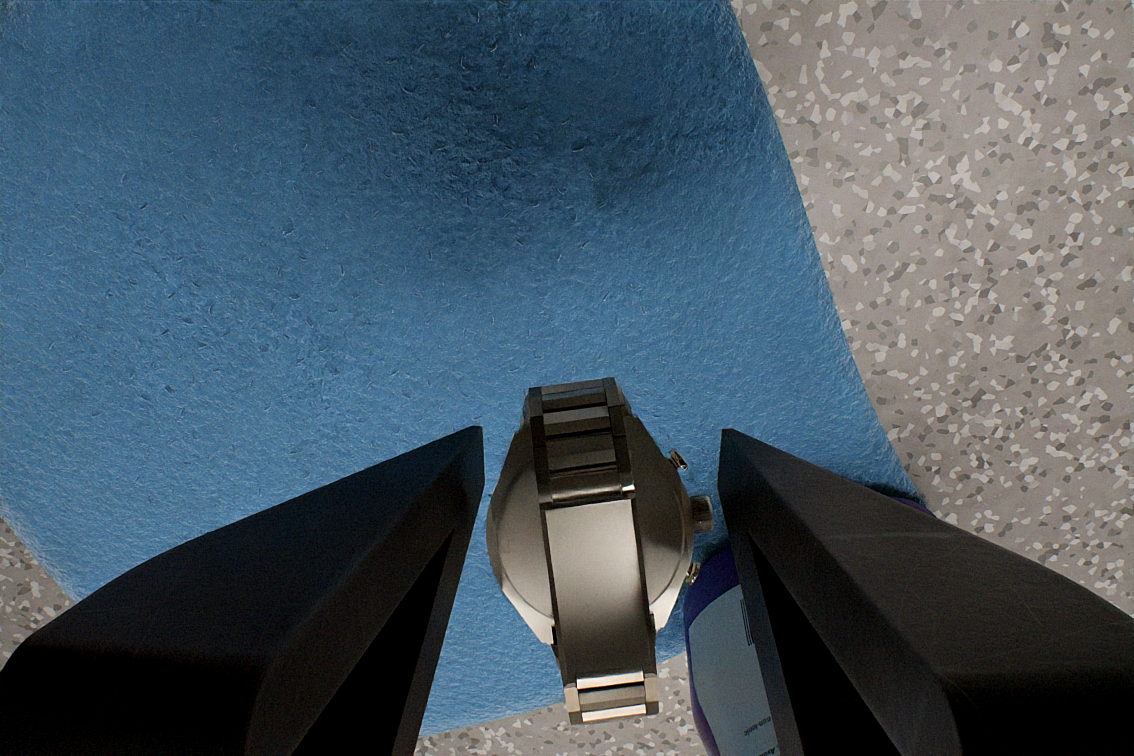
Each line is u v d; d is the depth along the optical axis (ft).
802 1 0.738
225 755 0.229
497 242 0.824
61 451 0.931
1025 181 0.790
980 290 0.833
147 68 0.770
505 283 0.837
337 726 0.362
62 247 0.842
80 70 0.773
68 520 0.966
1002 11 0.735
